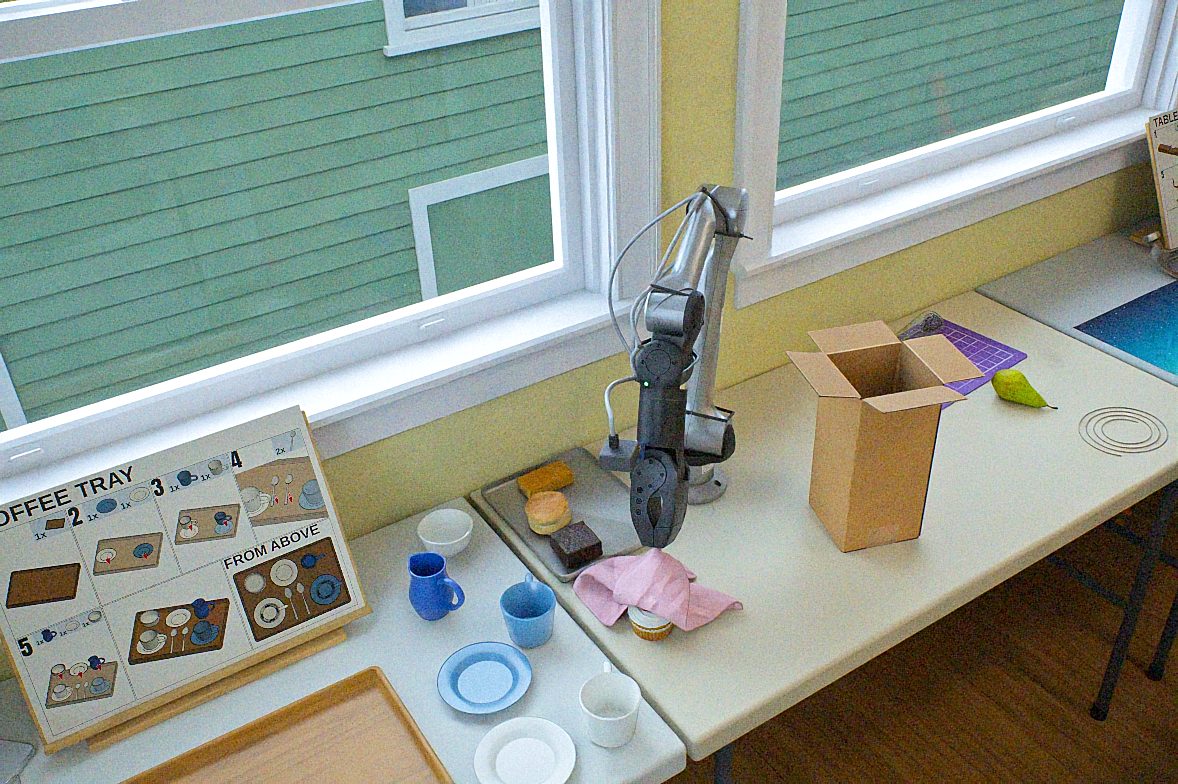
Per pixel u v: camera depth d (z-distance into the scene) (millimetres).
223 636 1424
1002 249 2304
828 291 2049
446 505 1734
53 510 1321
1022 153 2233
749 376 2032
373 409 1577
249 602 1439
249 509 1434
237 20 1308
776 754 2198
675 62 1617
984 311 2208
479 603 1543
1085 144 2264
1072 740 2203
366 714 1370
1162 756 2163
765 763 2181
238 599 1432
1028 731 2225
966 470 1766
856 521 1577
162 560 1384
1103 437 1830
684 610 1429
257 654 1441
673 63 1616
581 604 1535
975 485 1732
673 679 1413
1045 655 2397
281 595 1459
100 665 1354
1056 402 1923
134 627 1371
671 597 1438
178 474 1389
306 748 1329
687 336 1440
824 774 2154
